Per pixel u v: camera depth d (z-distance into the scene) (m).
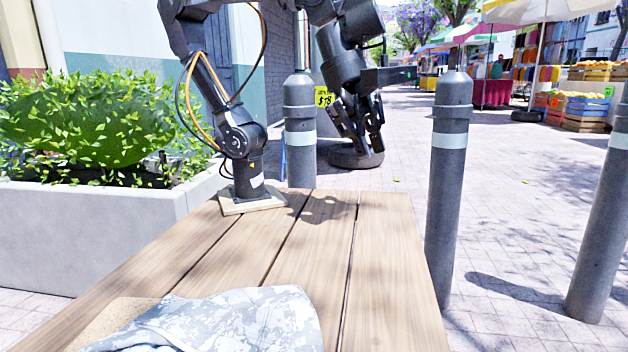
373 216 0.600
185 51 0.615
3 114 1.327
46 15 1.713
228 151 0.626
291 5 0.526
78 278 1.342
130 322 0.340
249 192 0.653
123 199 1.168
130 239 1.219
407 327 0.334
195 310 0.336
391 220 0.582
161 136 1.275
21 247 1.357
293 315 0.310
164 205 1.139
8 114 1.231
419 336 0.322
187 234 0.546
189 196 1.210
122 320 0.346
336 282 0.411
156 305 0.360
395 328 0.334
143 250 0.497
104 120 1.279
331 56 0.514
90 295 0.394
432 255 1.231
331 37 0.508
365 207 0.642
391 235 0.528
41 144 1.336
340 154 3.213
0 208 1.313
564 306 1.261
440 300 1.273
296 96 1.128
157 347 0.307
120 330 0.327
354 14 0.487
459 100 1.038
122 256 1.253
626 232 1.077
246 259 0.467
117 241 1.235
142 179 1.555
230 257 0.473
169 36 0.612
